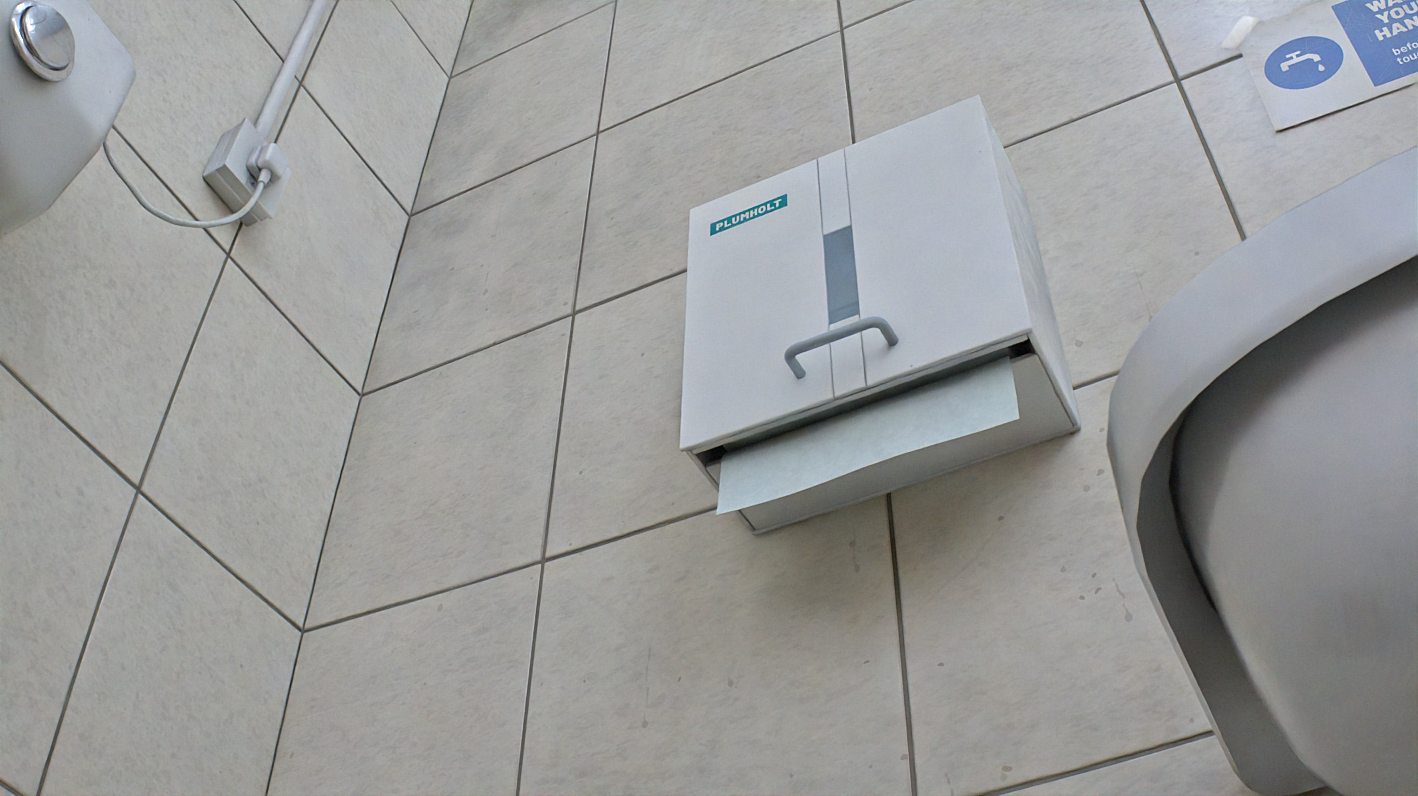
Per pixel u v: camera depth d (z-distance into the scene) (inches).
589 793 37.70
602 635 41.81
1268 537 18.86
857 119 54.46
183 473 45.91
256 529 48.40
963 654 35.35
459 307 58.71
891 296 39.40
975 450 39.21
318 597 49.53
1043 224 45.30
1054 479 37.93
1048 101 49.62
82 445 41.89
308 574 50.16
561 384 51.62
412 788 40.80
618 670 40.51
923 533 38.82
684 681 39.07
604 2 72.94
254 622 46.41
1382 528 17.22
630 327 52.06
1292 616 18.46
